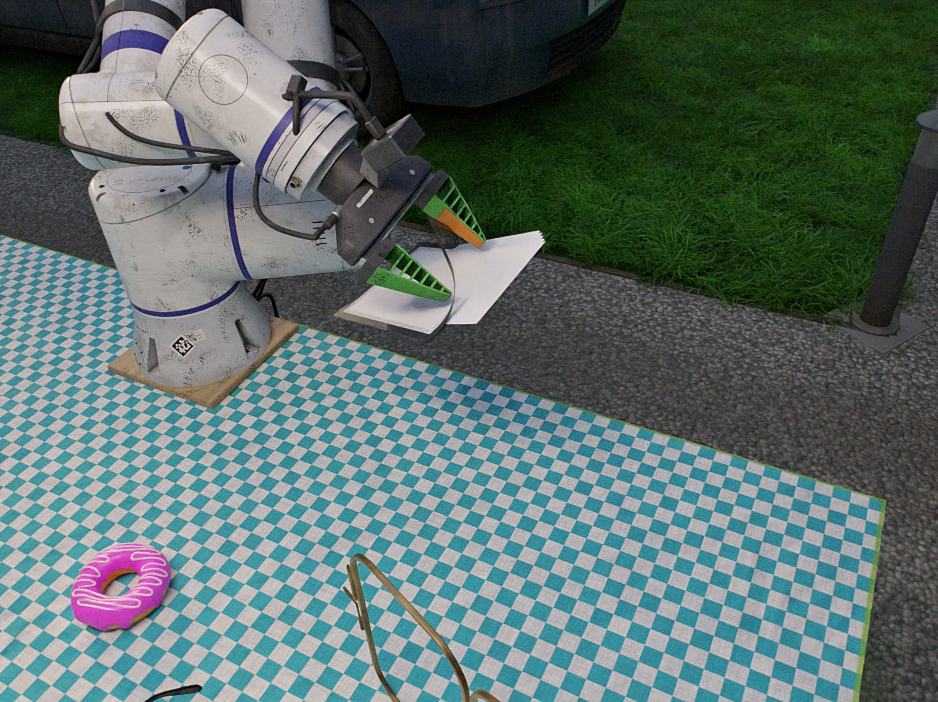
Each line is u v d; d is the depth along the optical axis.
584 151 3.352
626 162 3.194
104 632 0.841
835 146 3.253
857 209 2.820
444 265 0.854
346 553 0.907
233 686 0.787
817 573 0.858
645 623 0.820
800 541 0.891
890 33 4.316
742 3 4.818
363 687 0.780
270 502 0.972
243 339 1.175
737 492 0.951
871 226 2.749
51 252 1.474
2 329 1.287
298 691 0.780
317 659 0.806
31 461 1.047
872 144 3.275
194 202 1.008
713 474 0.975
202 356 1.113
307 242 1.031
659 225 2.839
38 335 1.269
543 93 3.835
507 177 3.159
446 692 0.772
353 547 0.913
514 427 1.055
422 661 0.799
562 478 0.981
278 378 1.158
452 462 1.011
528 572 0.876
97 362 1.207
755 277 2.537
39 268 1.431
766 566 0.868
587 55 3.568
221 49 0.700
